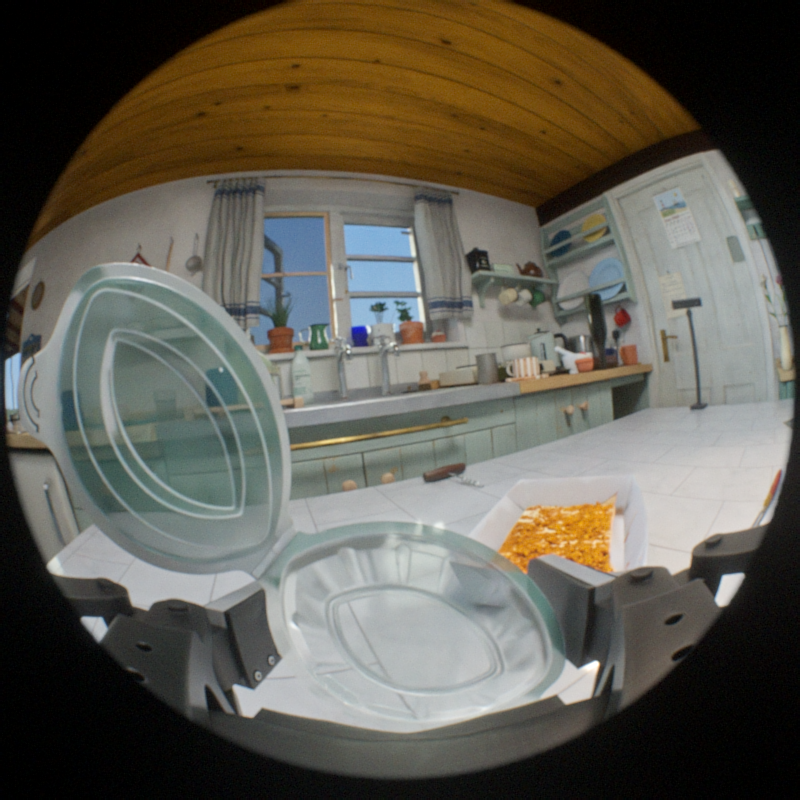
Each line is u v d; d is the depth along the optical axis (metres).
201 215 1.146
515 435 0.944
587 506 0.309
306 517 0.453
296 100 0.839
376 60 0.686
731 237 0.679
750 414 0.430
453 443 0.863
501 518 0.313
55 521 0.360
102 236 0.932
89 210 0.866
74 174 0.493
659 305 1.228
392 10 0.401
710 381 0.986
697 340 1.043
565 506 0.335
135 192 0.993
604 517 0.270
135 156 0.749
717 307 0.900
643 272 1.279
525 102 0.898
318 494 0.726
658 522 0.246
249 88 0.691
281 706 0.102
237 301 1.185
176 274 1.107
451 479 0.585
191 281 1.134
